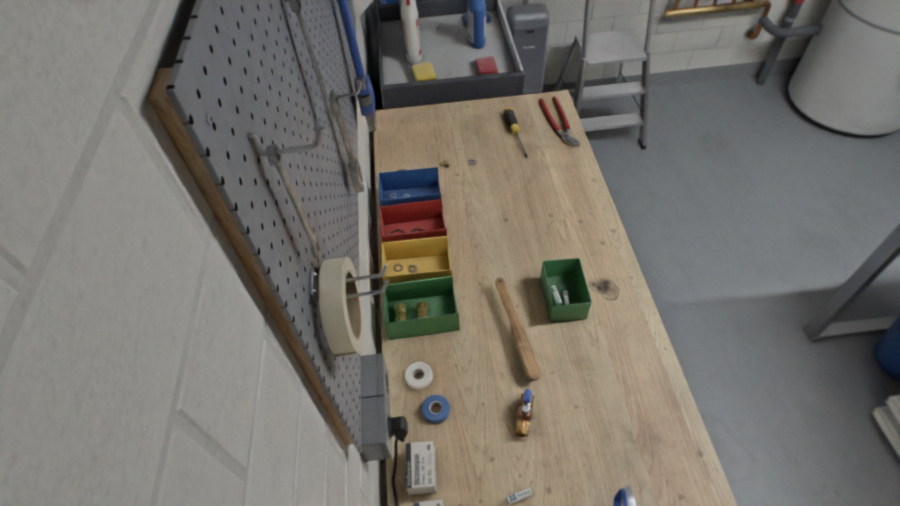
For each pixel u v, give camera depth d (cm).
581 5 280.8
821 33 280.3
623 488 96.4
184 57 32.9
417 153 166.1
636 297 131.3
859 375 211.0
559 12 282.5
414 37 190.3
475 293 134.0
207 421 35.2
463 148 166.6
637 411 114.2
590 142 299.1
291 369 55.9
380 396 93.4
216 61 38.2
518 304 131.5
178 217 34.4
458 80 181.4
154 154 32.6
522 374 120.4
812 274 240.3
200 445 34.2
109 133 27.9
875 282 236.5
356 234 101.5
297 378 57.8
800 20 302.2
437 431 113.4
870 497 184.7
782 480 189.0
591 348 123.5
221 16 40.4
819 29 281.1
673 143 295.6
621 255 139.2
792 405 204.9
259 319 47.7
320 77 68.2
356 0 167.4
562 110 173.4
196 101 33.9
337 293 58.4
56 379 22.0
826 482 188.1
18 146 21.4
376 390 93.9
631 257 138.6
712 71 322.0
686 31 299.5
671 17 282.9
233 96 41.0
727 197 270.1
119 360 26.4
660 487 104.9
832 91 280.5
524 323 128.2
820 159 283.5
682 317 229.8
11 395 19.7
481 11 191.5
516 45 268.1
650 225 261.2
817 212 261.8
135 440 27.0
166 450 30.1
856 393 206.7
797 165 281.6
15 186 21.0
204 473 34.0
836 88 278.2
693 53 310.9
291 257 52.5
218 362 38.0
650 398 115.8
